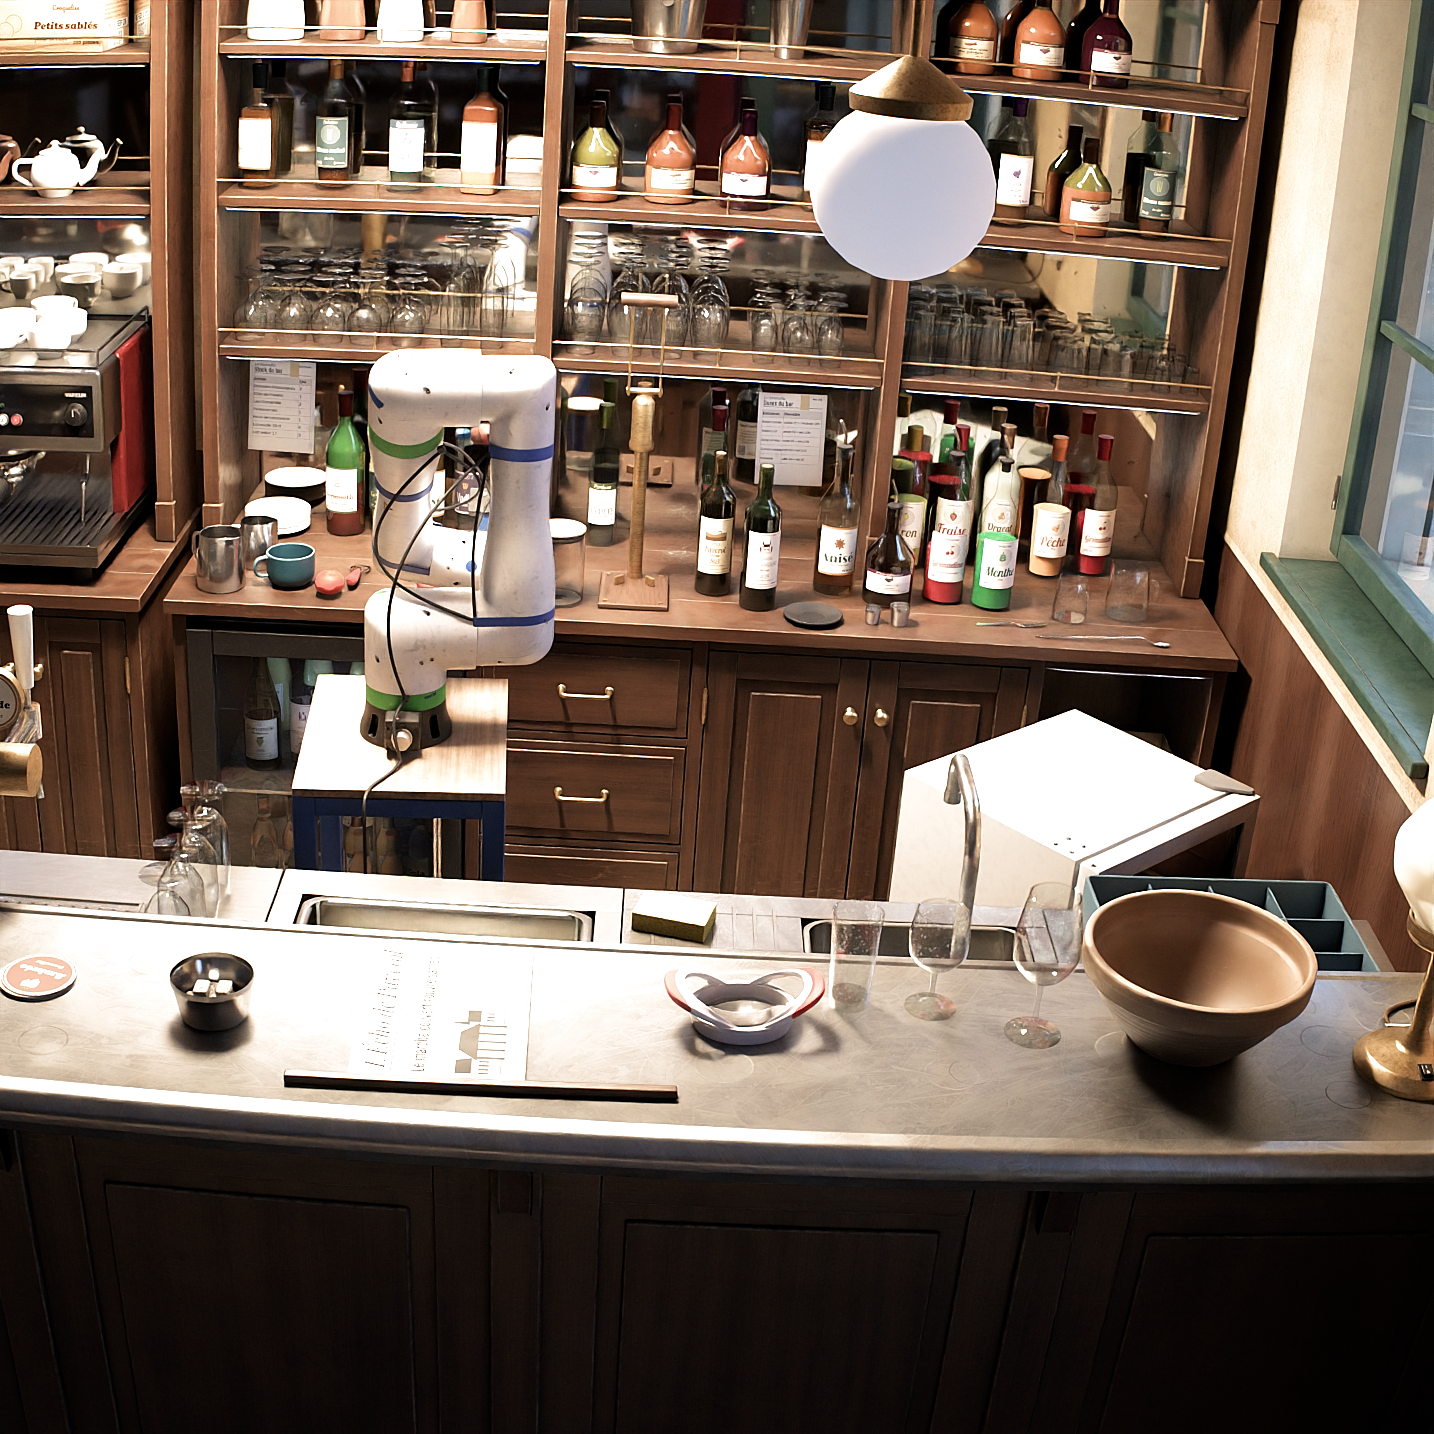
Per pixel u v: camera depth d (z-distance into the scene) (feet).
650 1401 8.090
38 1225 7.695
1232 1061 7.580
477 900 9.670
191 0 12.754
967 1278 7.790
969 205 6.297
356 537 13.999
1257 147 12.573
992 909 9.890
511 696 13.129
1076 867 10.744
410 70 12.701
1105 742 12.123
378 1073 7.168
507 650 10.606
